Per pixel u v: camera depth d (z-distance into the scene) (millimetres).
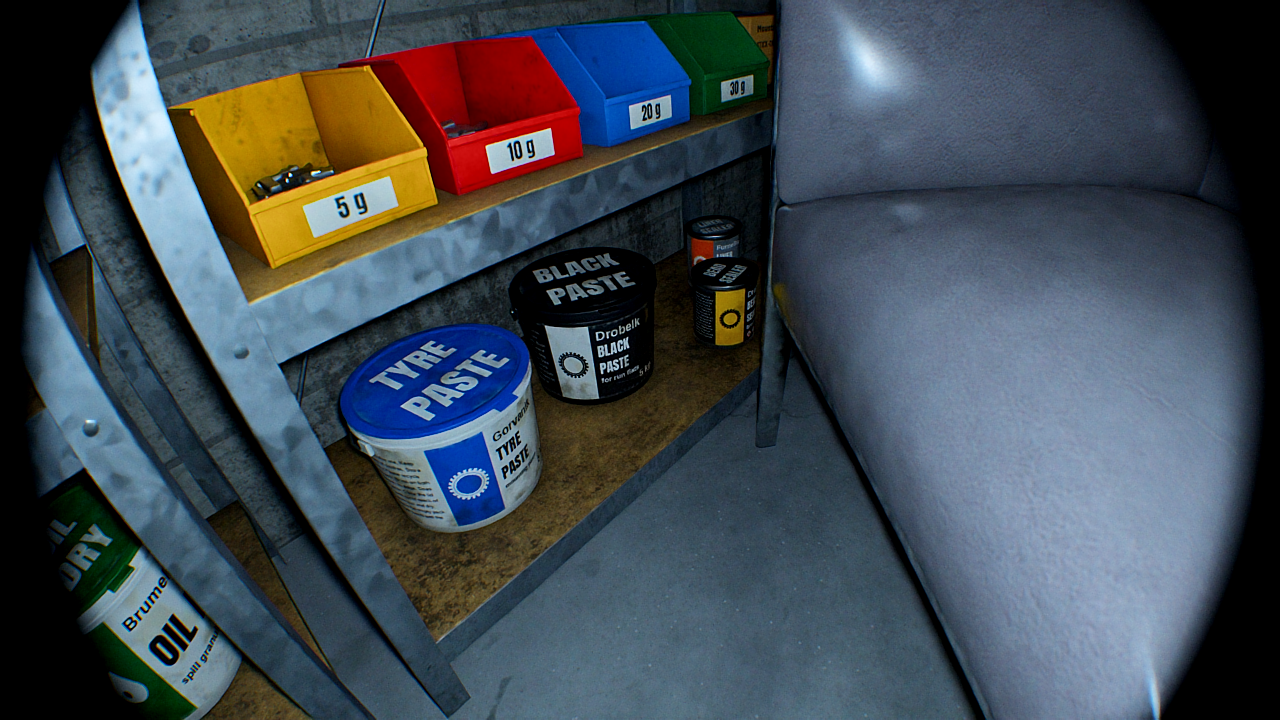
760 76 711
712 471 893
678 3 1042
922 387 379
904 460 388
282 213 355
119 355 567
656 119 597
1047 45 489
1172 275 332
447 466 593
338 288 360
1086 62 486
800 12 543
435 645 544
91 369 260
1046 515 265
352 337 799
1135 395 272
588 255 900
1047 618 246
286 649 411
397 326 850
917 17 508
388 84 465
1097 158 529
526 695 619
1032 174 557
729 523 805
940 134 551
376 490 732
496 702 613
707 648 653
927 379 377
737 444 940
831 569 728
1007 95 514
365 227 405
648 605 707
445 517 644
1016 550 274
